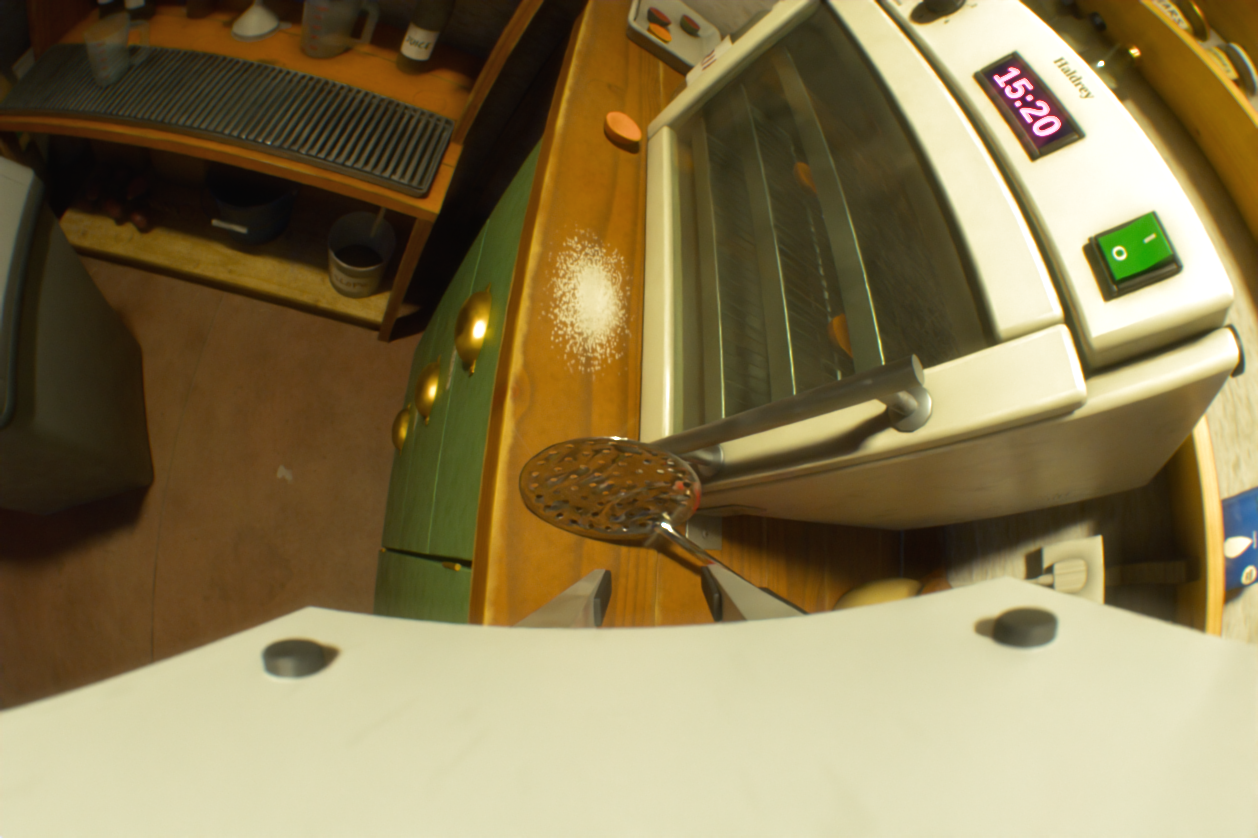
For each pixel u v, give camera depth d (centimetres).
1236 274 18.0
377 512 99.2
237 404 84.9
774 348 27.6
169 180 70.2
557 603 9.9
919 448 17.2
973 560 50.2
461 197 124.7
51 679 37.0
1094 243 10.0
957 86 15.4
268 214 76.8
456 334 45.1
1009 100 12.9
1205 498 15.9
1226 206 17.3
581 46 44.9
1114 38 25.0
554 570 28.7
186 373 78.2
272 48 51.8
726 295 41.1
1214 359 6.6
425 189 63.1
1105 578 31.6
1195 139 18.8
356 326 105.7
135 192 58.0
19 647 32.5
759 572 39.2
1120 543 32.6
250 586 77.8
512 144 99.7
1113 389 10.6
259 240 83.6
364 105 59.0
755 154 32.5
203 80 42.1
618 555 31.6
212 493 77.5
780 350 27.2
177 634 64.1
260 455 86.0
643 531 29.6
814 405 16.5
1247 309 16.9
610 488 27.4
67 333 35.7
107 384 50.7
